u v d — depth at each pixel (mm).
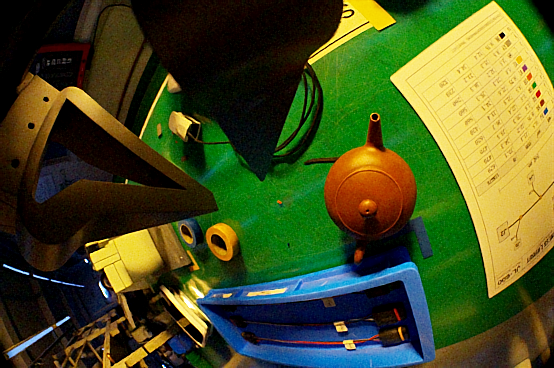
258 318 315
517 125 70
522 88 52
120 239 400
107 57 1023
